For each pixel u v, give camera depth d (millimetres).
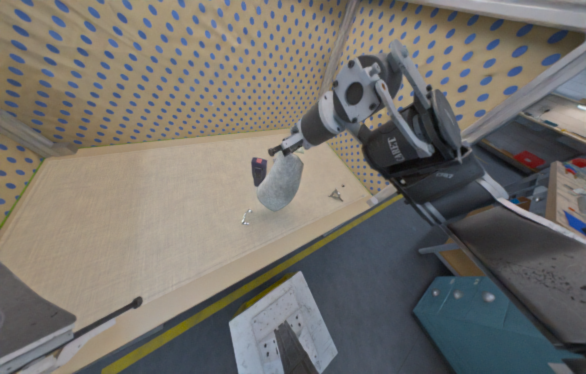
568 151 2891
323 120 167
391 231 1479
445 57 406
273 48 582
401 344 939
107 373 646
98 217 426
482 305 790
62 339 114
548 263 103
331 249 1223
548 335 100
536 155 3200
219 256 433
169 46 453
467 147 137
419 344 960
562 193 942
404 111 158
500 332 652
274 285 873
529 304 103
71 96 441
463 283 1000
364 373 823
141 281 363
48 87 409
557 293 96
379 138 162
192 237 448
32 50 357
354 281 1109
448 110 131
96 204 445
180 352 725
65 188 453
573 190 954
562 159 2963
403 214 1665
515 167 3461
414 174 170
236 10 459
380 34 532
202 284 387
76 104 458
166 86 523
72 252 368
